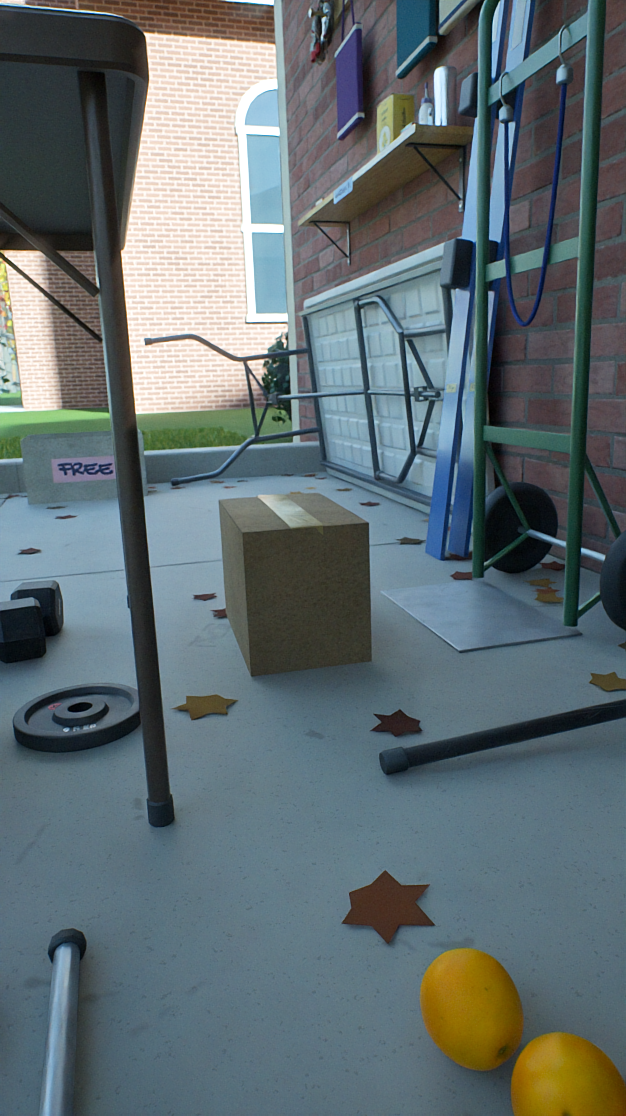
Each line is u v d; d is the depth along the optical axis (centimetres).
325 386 318.5
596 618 132.3
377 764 85.4
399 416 241.9
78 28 55.6
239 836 72.8
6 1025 52.2
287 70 357.7
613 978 54.4
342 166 294.0
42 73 64.3
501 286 187.4
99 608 148.0
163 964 57.2
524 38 156.9
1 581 171.4
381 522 224.2
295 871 67.4
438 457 178.3
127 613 144.2
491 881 65.2
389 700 102.0
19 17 54.4
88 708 99.5
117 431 65.9
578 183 154.3
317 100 317.5
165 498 283.8
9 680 113.4
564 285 162.1
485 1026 45.2
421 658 116.5
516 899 62.9
